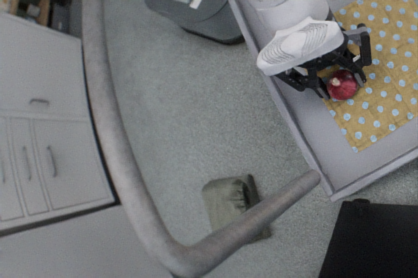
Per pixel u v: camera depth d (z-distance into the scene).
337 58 0.371
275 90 0.445
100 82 0.143
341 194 0.434
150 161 1.074
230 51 1.104
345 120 0.465
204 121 1.086
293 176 1.073
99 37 0.150
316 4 0.289
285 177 1.073
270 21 0.281
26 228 0.367
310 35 0.272
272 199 0.295
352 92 0.436
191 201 1.064
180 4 0.809
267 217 0.265
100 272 0.581
